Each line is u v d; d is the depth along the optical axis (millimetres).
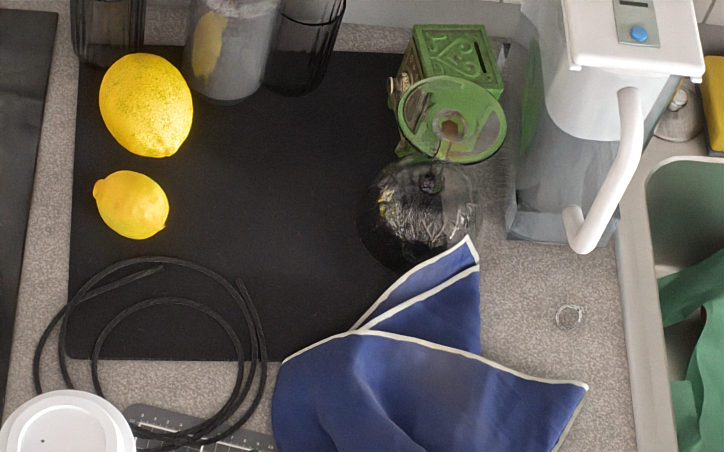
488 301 1195
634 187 1279
